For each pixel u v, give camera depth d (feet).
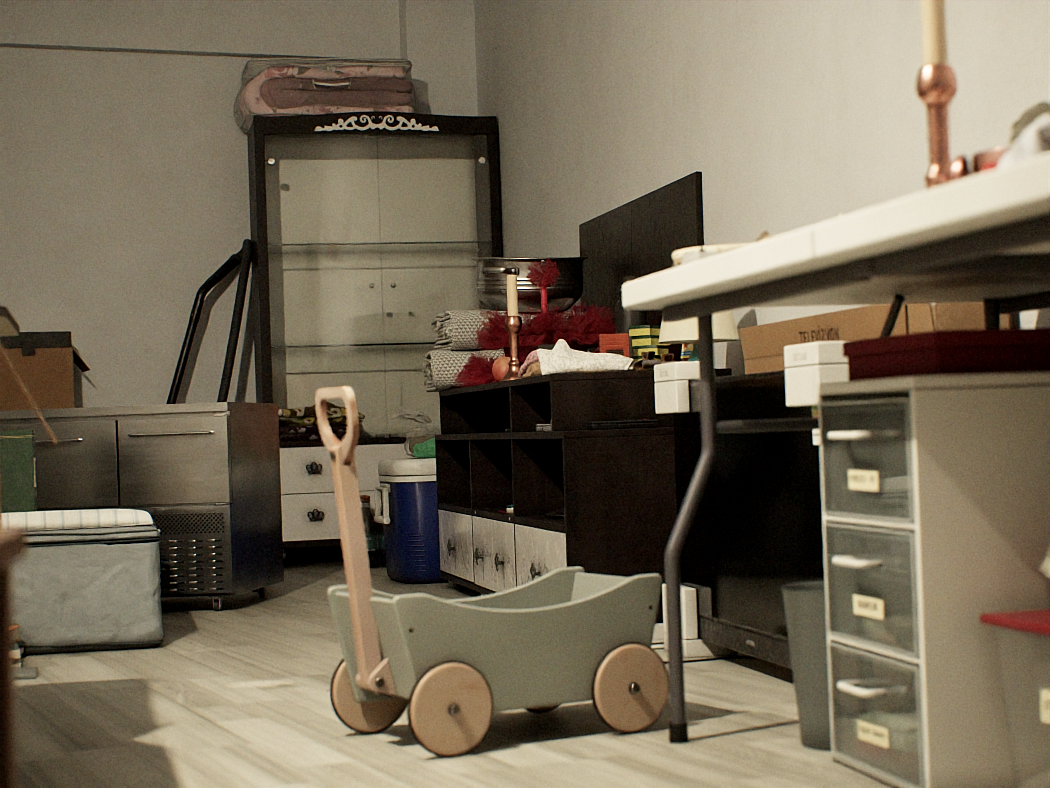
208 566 18.633
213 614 18.467
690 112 17.369
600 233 20.345
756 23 15.582
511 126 24.780
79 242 25.257
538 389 16.907
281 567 20.286
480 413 20.404
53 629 15.419
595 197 20.748
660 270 18.191
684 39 17.476
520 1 24.038
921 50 12.511
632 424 15.186
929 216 6.493
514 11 24.393
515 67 24.438
